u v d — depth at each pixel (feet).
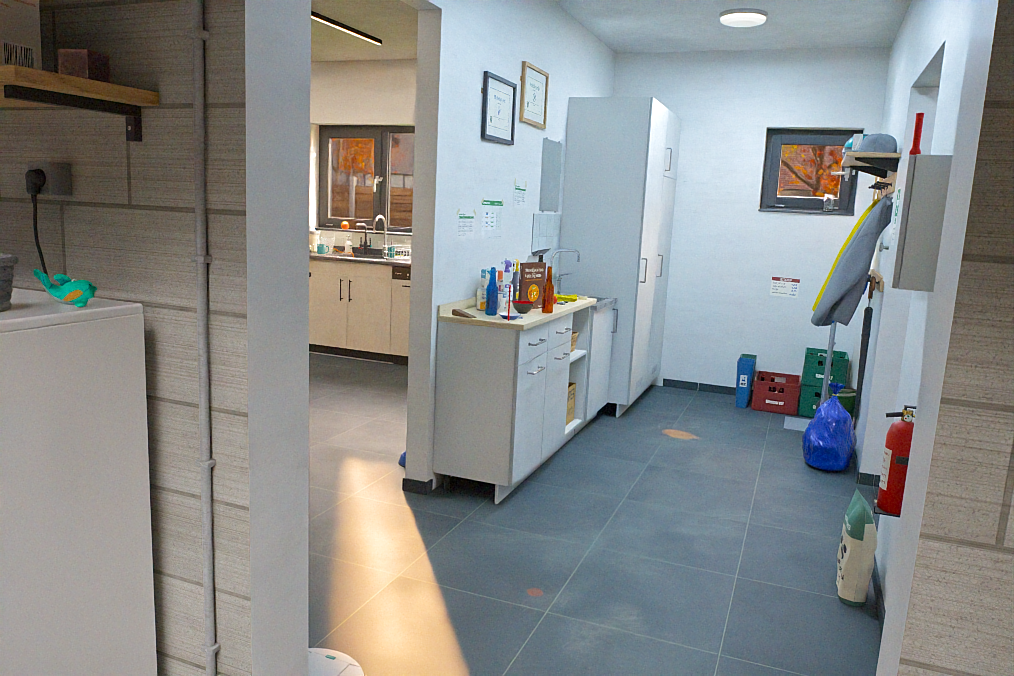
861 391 14.184
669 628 8.779
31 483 4.374
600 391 16.955
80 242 5.337
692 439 16.281
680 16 16.252
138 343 4.988
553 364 13.453
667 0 15.085
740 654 8.315
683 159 20.153
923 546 3.574
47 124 5.297
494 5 12.874
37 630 4.507
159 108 4.903
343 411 17.114
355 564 9.958
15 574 4.337
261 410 5.109
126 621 5.139
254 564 5.214
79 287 4.741
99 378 4.734
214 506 5.217
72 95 4.478
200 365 4.981
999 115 3.219
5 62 4.555
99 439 4.782
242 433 5.030
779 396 18.723
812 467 14.797
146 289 5.166
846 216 18.885
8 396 4.187
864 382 15.143
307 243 5.379
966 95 3.660
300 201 5.253
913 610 3.631
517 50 14.032
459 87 11.991
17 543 4.329
